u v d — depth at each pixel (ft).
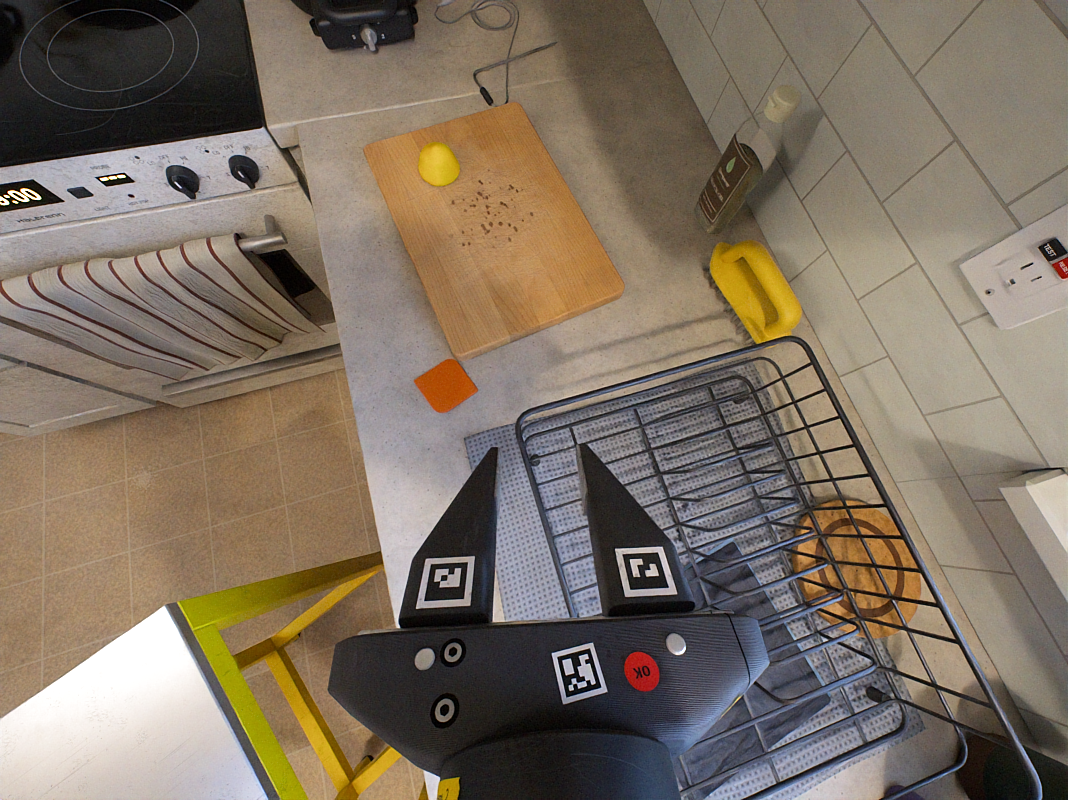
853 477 1.319
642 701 0.355
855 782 1.380
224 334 2.943
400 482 1.553
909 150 1.313
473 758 0.310
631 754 0.305
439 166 1.775
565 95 2.153
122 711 1.353
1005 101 1.082
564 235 1.826
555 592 1.475
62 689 1.359
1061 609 1.267
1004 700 1.480
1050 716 1.380
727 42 1.883
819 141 1.588
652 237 1.940
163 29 2.074
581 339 1.768
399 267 1.809
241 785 1.318
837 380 1.792
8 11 2.038
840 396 1.771
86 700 1.355
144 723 1.347
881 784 1.383
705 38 2.003
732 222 1.994
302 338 3.740
